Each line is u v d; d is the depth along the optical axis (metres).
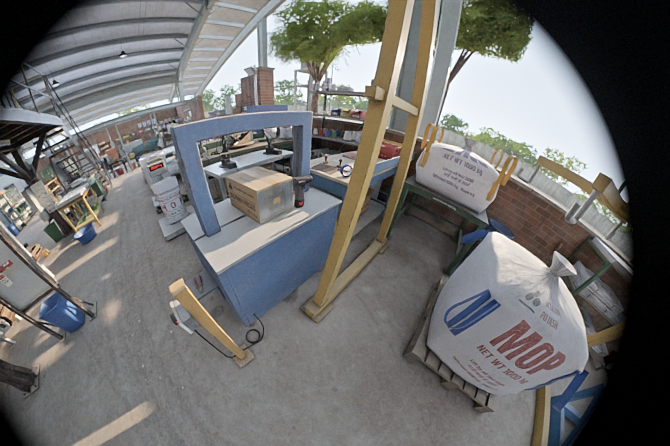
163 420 0.772
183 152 0.595
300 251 1.243
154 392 0.898
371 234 2.252
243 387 1.028
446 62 2.118
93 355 0.961
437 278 1.719
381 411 0.894
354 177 0.800
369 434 0.792
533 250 1.320
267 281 1.142
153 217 2.576
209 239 0.919
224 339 0.843
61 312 0.901
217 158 2.061
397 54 0.406
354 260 1.913
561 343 0.300
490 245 0.806
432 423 0.767
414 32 1.243
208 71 8.417
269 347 1.253
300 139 1.012
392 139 2.240
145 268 1.760
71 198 1.825
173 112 7.993
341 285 1.558
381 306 1.504
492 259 0.715
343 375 1.101
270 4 3.383
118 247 2.024
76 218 2.598
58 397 0.583
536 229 1.215
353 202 0.860
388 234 2.168
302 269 1.420
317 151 2.940
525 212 1.275
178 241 2.112
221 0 2.832
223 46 6.044
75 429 0.484
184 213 2.247
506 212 1.486
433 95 2.841
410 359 1.115
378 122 0.604
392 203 1.546
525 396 0.658
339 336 1.320
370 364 1.146
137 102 8.380
